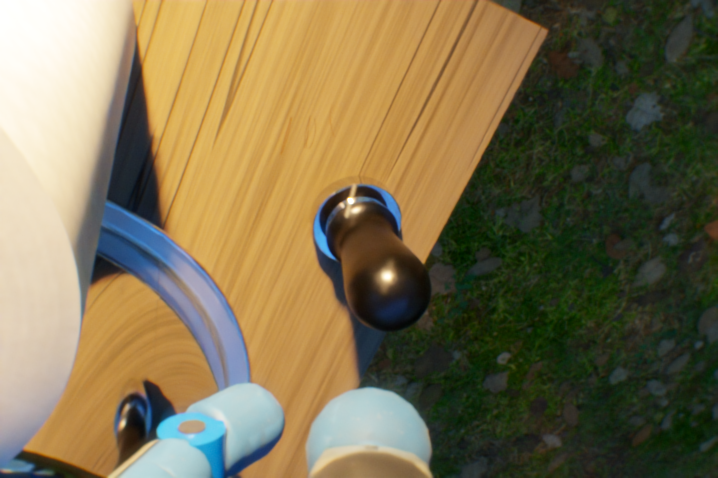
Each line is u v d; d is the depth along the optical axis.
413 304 0.323
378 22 0.354
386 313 0.321
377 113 0.378
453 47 0.369
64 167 0.139
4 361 0.140
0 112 0.120
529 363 1.594
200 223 0.387
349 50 0.358
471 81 0.381
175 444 0.160
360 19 0.351
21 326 0.137
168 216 0.381
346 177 0.391
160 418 0.293
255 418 0.179
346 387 0.470
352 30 0.353
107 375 0.285
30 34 0.156
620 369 1.668
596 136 1.333
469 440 1.673
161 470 0.151
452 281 1.428
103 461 0.248
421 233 0.422
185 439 0.163
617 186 1.402
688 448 1.881
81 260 0.139
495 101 0.390
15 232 0.127
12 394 0.144
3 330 0.136
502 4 1.165
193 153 0.367
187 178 0.373
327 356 0.453
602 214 1.430
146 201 0.374
